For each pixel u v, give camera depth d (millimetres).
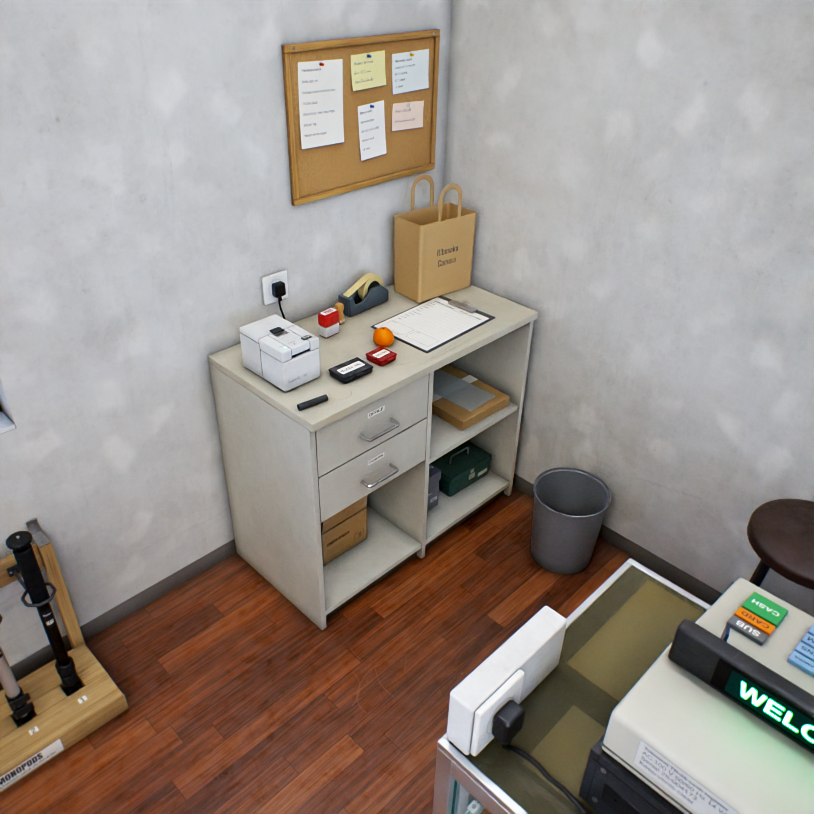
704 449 2101
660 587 1122
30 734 1816
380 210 2272
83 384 1794
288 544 2111
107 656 2082
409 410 2036
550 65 1990
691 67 1733
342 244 2216
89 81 1524
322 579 2067
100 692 1918
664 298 2010
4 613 1897
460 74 2212
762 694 732
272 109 1858
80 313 1715
